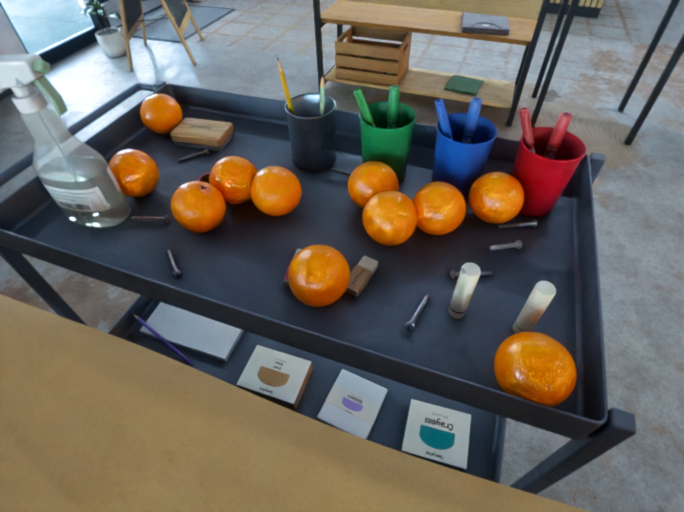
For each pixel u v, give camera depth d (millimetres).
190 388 330
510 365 368
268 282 511
